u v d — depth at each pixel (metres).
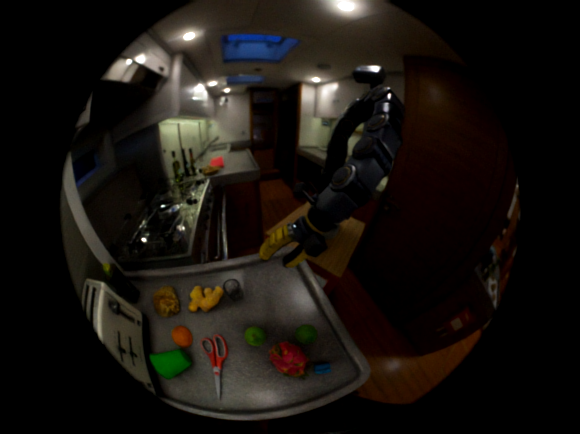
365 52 0.479
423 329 0.496
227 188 1.150
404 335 0.658
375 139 0.147
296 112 1.956
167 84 0.440
